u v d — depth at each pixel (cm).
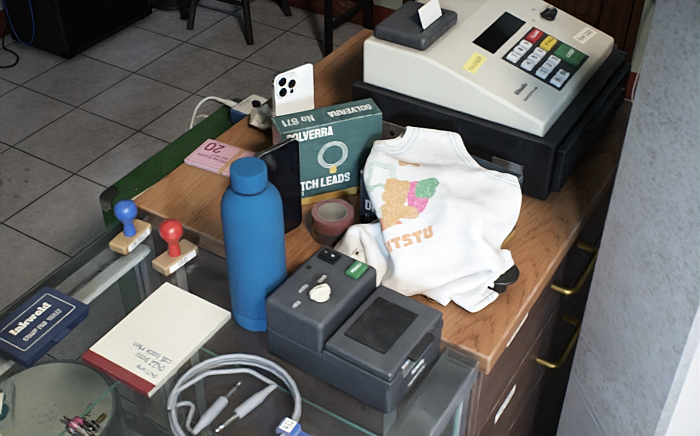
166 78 336.6
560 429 129.7
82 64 346.0
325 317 94.6
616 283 105.3
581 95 129.9
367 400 95.4
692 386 119.4
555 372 155.9
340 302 96.4
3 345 101.9
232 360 100.1
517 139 121.8
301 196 124.1
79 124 310.9
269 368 99.6
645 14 301.9
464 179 111.3
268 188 95.8
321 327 93.9
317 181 123.5
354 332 95.6
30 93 328.4
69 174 286.7
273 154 110.9
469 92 123.2
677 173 88.6
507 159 124.6
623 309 104.4
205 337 103.8
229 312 107.1
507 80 124.6
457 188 110.4
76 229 264.1
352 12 346.9
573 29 138.3
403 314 97.8
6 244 258.7
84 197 276.8
